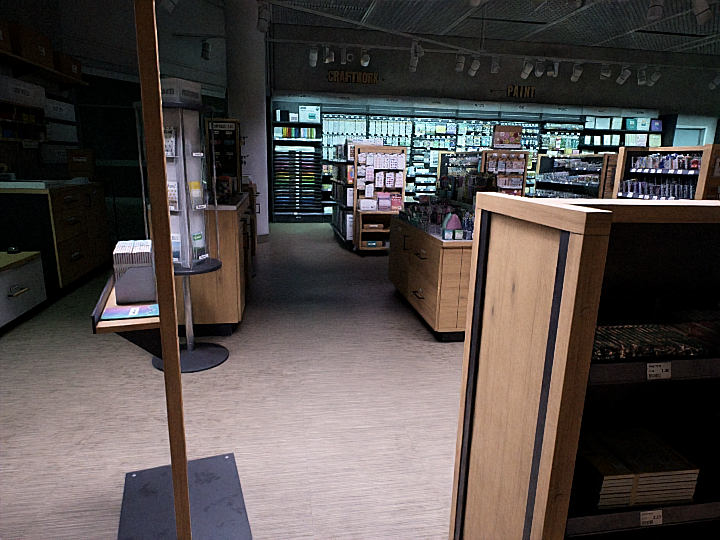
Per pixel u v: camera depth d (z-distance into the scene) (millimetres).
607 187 6767
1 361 2754
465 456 1220
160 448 1978
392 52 9023
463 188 3692
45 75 4798
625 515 882
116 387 2484
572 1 4256
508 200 963
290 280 4740
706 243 1003
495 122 9602
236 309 3205
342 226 6724
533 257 891
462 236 3059
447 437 2111
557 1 7038
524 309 928
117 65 6030
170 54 6692
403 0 7218
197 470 1837
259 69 6231
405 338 3273
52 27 5134
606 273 980
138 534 1521
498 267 1036
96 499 1678
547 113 9736
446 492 1760
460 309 3142
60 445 1981
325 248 6476
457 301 3124
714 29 8296
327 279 4817
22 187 3713
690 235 991
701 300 1035
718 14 7472
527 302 916
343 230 6552
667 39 8987
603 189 6742
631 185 4406
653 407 1084
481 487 1143
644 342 839
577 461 937
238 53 6083
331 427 2166
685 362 821
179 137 2471
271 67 8660
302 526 1579
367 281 4779
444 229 3210
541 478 855
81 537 1511
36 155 4754
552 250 829
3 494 1691
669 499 912
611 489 887
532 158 9833
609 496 890
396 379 2657
